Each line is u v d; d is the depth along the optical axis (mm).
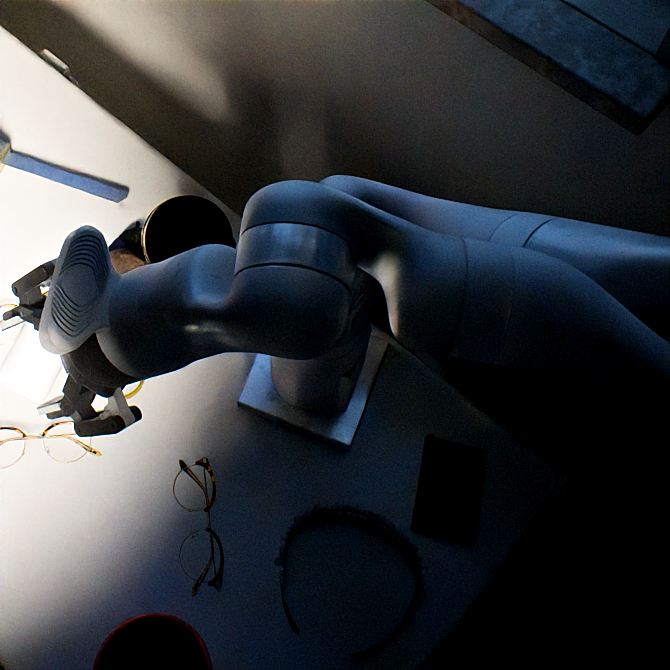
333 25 1297
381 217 688
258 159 1665
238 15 1437
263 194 706
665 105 965
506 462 1224
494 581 1167
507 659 1437
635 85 957
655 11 995
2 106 1503
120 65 1808
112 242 1379
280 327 665
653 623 1715
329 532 1198
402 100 1294
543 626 1448
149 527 1212
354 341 1112
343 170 1501
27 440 1269
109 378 834
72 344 781
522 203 1254
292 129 1530
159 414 1275
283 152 1593
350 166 1480
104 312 802
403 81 1268
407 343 689
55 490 1238
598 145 1100
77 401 909
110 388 871
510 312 666
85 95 1507
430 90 1242
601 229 807
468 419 1251
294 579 1176
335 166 1510
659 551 1551
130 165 1444
